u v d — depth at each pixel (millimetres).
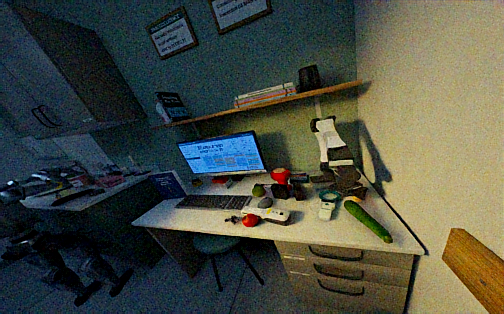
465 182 278
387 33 428
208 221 708
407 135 419
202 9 746
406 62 374
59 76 789
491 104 219
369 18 510
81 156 1691
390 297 581
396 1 371
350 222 542
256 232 585
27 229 875
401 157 467
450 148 296
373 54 526
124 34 908
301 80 679
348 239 480
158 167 1425
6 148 1744
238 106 728
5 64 852
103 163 1642
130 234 1147
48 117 987
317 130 732
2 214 770
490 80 215
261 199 755
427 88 325
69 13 934
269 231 576
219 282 959
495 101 213
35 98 928
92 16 906
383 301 605
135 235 1176
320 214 582
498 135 217
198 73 905
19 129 1776
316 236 514
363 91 668
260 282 958
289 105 857
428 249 416
